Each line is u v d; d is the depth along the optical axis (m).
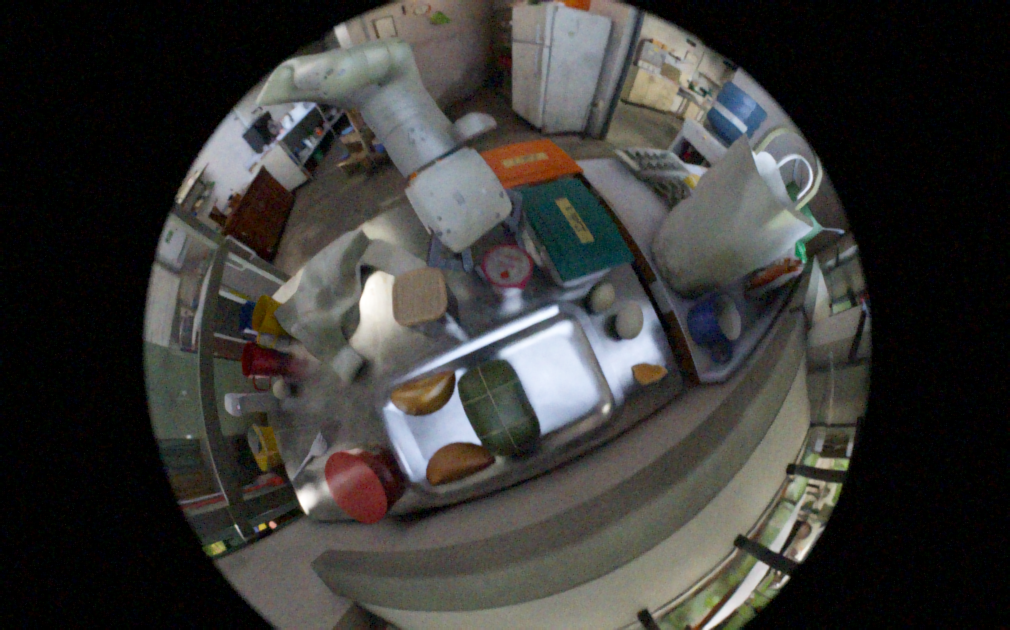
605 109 1.116
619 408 0.303
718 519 0.094
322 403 0.327
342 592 0.082
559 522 0.129
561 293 0.352
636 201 0.364
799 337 0.117
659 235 0.304
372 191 1.419
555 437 0.311
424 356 0.339
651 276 0.350
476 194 0.207
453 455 0.293
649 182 0.377
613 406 0.306
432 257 0.235
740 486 0.098
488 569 0.098
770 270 0.235
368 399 0.329
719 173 0.128
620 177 0.376
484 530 0.216
